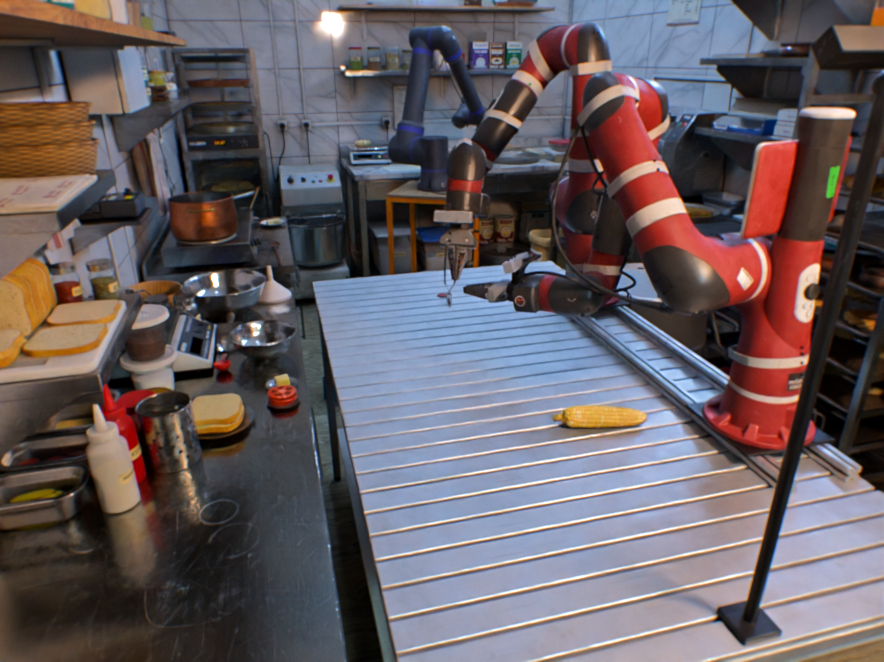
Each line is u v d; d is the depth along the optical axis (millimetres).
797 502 1125
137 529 1053
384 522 1084
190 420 1251
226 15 4210
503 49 4604
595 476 1199
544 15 4733
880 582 955
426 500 1137
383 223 4638
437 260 4528
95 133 2099
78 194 990
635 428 1353
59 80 1788
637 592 939
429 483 1182
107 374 1025
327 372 2370
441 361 1658
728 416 1277
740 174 3242
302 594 923
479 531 1062
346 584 2069
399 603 923
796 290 1146
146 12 3339
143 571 967
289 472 1196
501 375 1582
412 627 883
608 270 1433
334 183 4254
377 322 1905
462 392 1503
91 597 921
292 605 905
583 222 1662
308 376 3426
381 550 1022
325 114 4610
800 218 1104
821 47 567
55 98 1736
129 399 1244
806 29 2755
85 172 1129
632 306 2441
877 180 1928
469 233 1525
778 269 1154
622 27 4138
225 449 1268
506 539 1044
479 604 920
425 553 1025
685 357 1615
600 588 946
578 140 1580
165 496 1133
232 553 1001
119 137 2380
